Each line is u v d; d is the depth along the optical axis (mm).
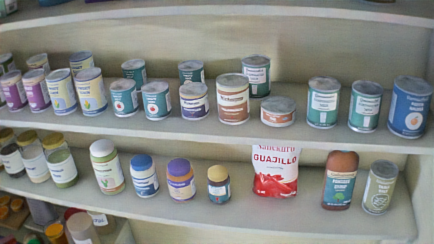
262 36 1017
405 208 995
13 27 809
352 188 978
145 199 1119
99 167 1078
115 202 1110
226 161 1264
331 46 988
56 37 1148
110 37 1111
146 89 913
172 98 1024
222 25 1023
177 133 874
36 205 1430
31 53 1203
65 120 958
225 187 1053
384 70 987
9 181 1206
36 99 989
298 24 976
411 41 921
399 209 995
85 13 755
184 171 1046
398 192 1058
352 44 971
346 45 976
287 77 1066
